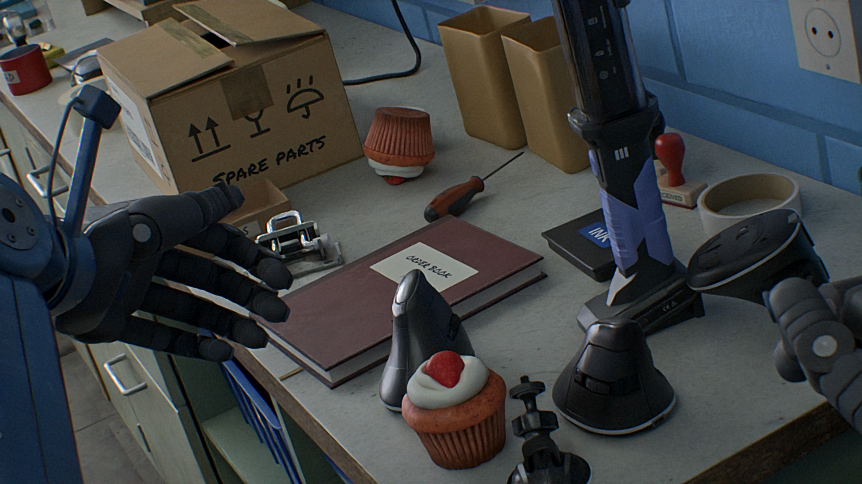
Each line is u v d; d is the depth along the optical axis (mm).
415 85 1773
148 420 2412
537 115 1420
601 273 1177
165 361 1957
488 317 1181
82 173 879
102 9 2665
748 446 928
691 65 1367
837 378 553
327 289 1260
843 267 1101
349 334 1172
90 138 869
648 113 1017
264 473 1830
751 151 1336
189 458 2086
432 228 1319
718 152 1358
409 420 982
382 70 1863
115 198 1686
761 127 1304
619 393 955
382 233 1391
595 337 964
